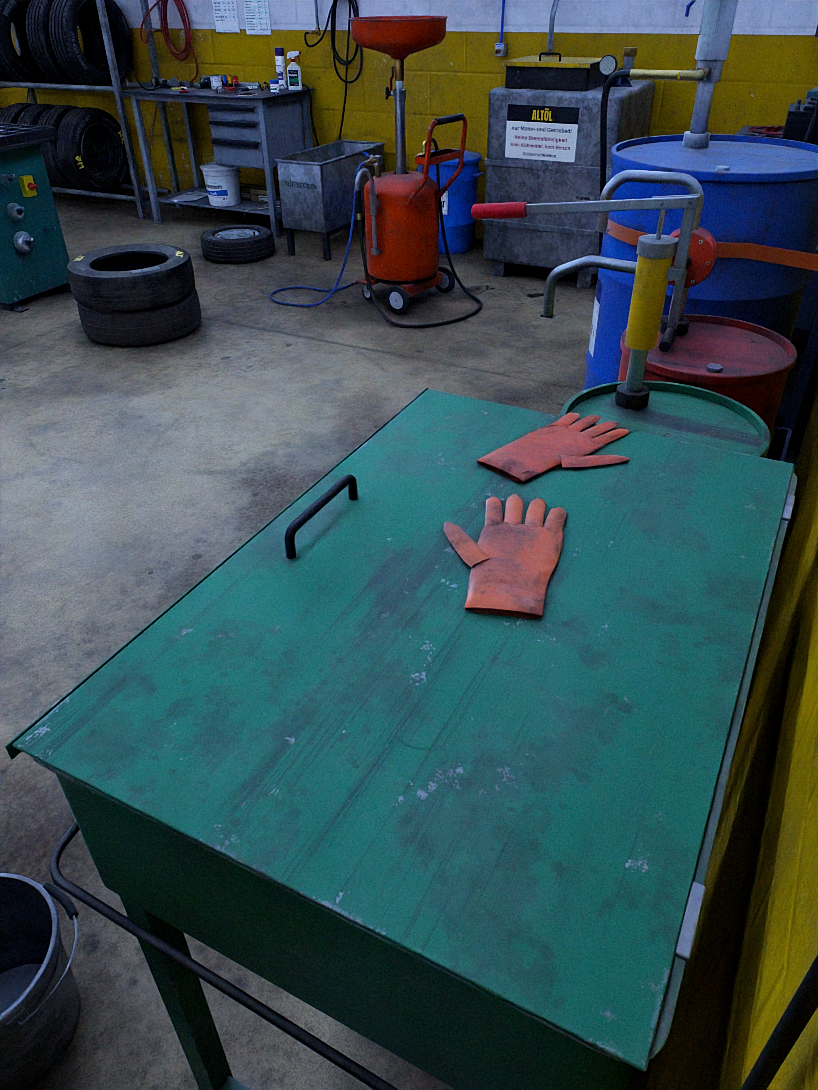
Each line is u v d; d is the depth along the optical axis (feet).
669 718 2.304
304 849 1.972
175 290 12.713
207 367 12.230
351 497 3.292
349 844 1.982
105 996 4.632
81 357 12.629
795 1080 1.202
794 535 5.537
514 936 1.786
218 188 18.520
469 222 16.892
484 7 15.537
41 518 8.814
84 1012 4.561
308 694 2.402
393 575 2.878
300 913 2.034
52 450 10.105
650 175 5.618
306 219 16.457
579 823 2.022
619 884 1.885
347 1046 4.397
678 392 5.263
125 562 8.119
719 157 6.842
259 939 2.264
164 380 11.849
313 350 12.737
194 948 4.856
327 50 17.422
